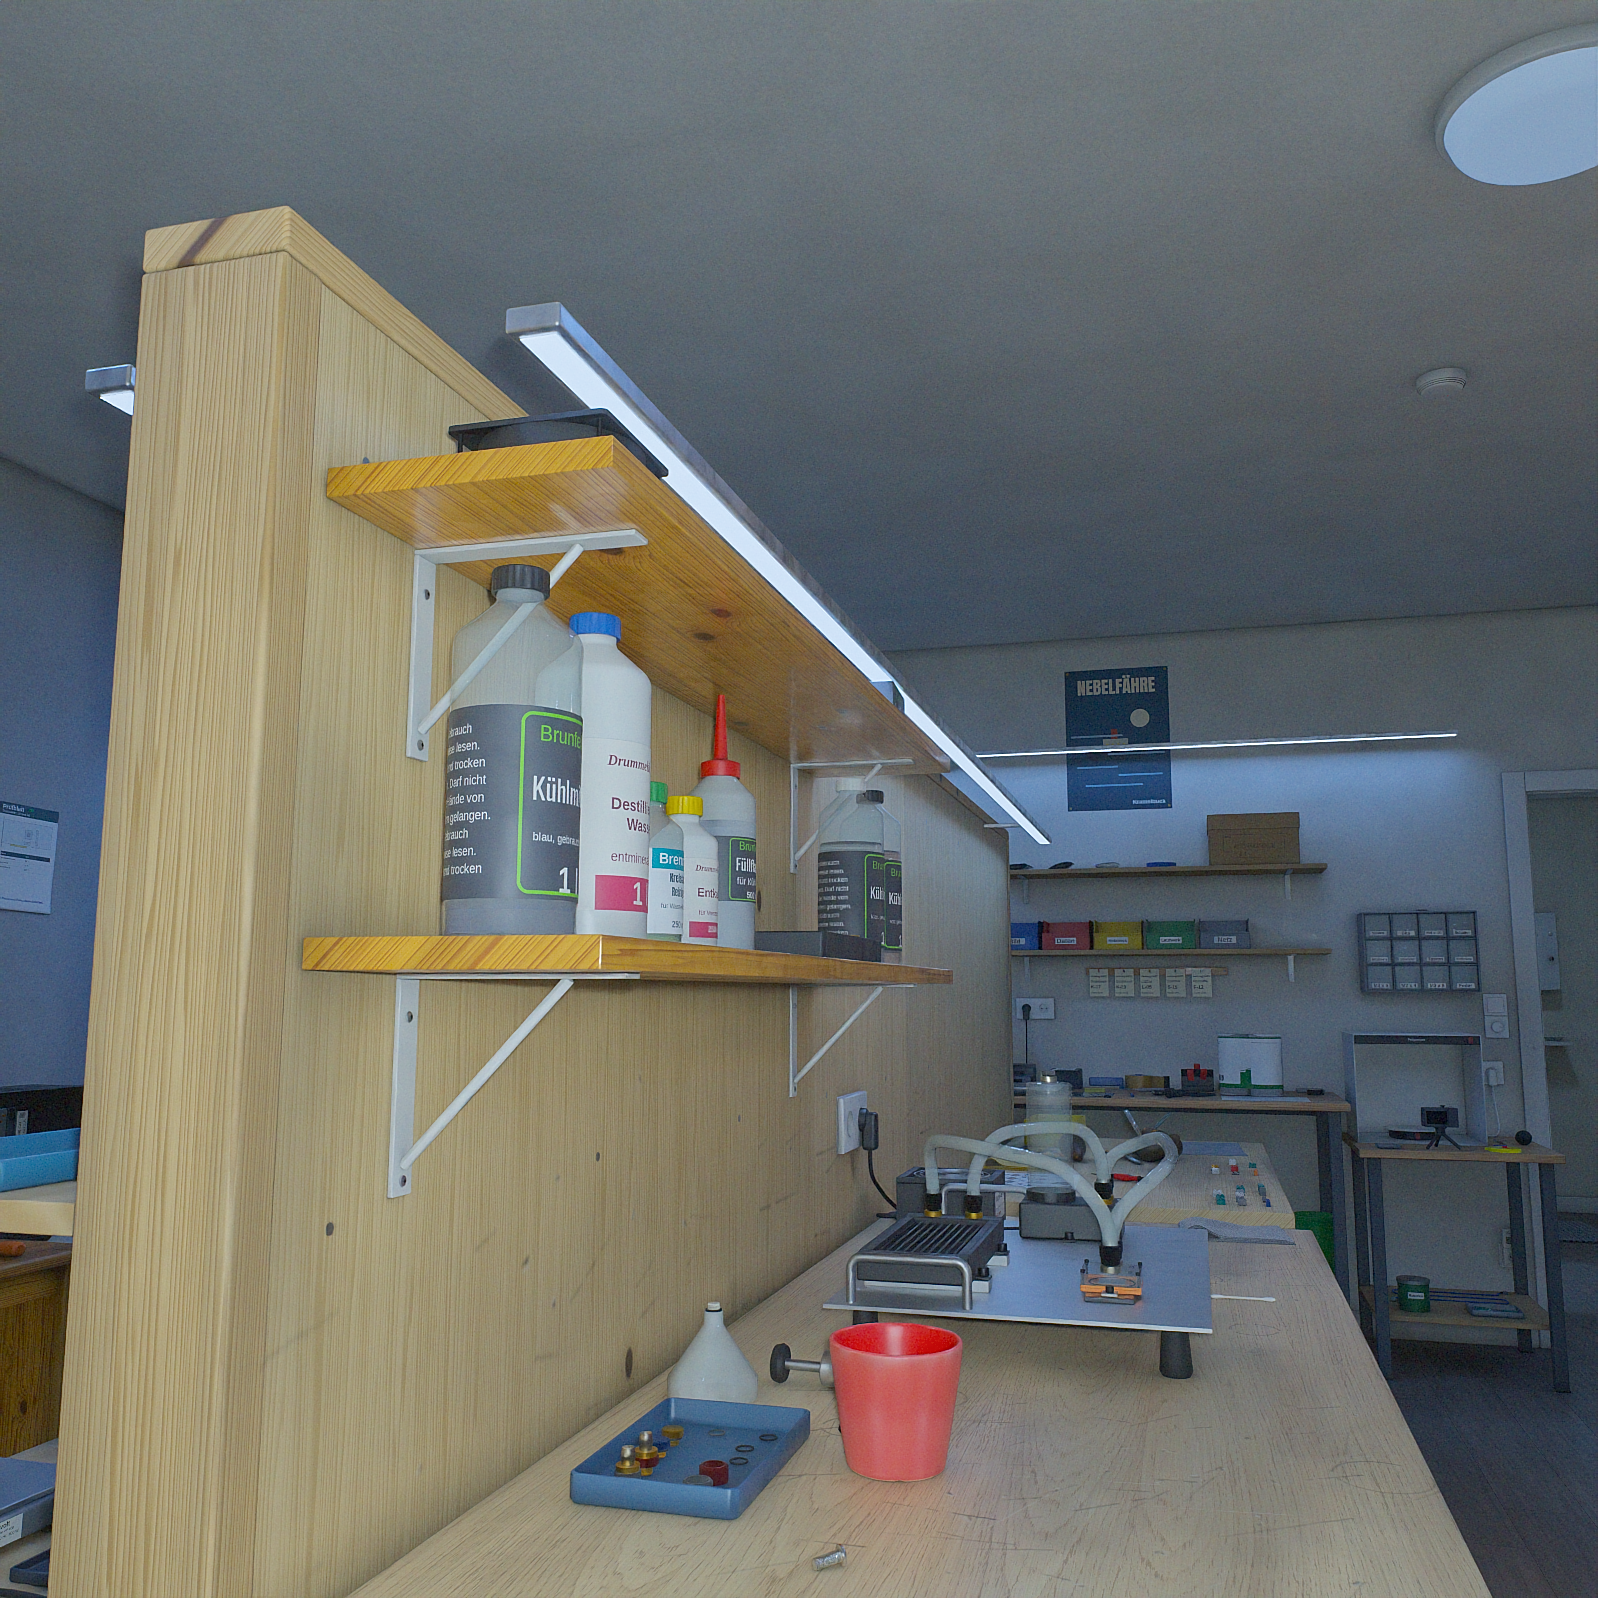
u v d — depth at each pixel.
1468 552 4.669
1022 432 3.681
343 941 0.837
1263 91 2.290
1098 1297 1.415
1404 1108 5.203
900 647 5.966
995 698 5.888
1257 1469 1.077
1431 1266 5.152
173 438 0.853
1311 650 5.562
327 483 0.884
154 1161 0.788
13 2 2.091
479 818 0.864
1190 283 2.908
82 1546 0.768
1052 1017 5.637
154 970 0.805
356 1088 0.896
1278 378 3.355
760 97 2.308
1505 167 2.367
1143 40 2.168
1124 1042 5.558
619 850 0.984
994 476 3.994
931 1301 1.418
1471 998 5.235
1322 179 2.536
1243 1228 2.154
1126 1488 1.034
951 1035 3.071
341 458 0.905
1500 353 3.222
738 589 1.082
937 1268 1.439
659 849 1.098
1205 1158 3.465
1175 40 2.168
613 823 0.984
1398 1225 5.200
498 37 2.165
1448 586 5.058
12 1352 2.890
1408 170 2.508
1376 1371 1.358
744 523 1.286
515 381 3.382
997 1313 1.365
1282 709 5.562
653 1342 1.361
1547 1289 4.523
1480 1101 4.859
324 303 0.893
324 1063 0.864
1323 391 3.427
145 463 0.857
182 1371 0.765
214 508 0.838
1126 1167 3.281
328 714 0.881
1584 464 3.893
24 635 3.923
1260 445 3.764
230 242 0.861
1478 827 5.307
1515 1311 4.615
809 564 4.817
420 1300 0.960
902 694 2.012
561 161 2.487
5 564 3.868
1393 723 5.441
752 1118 1.686
